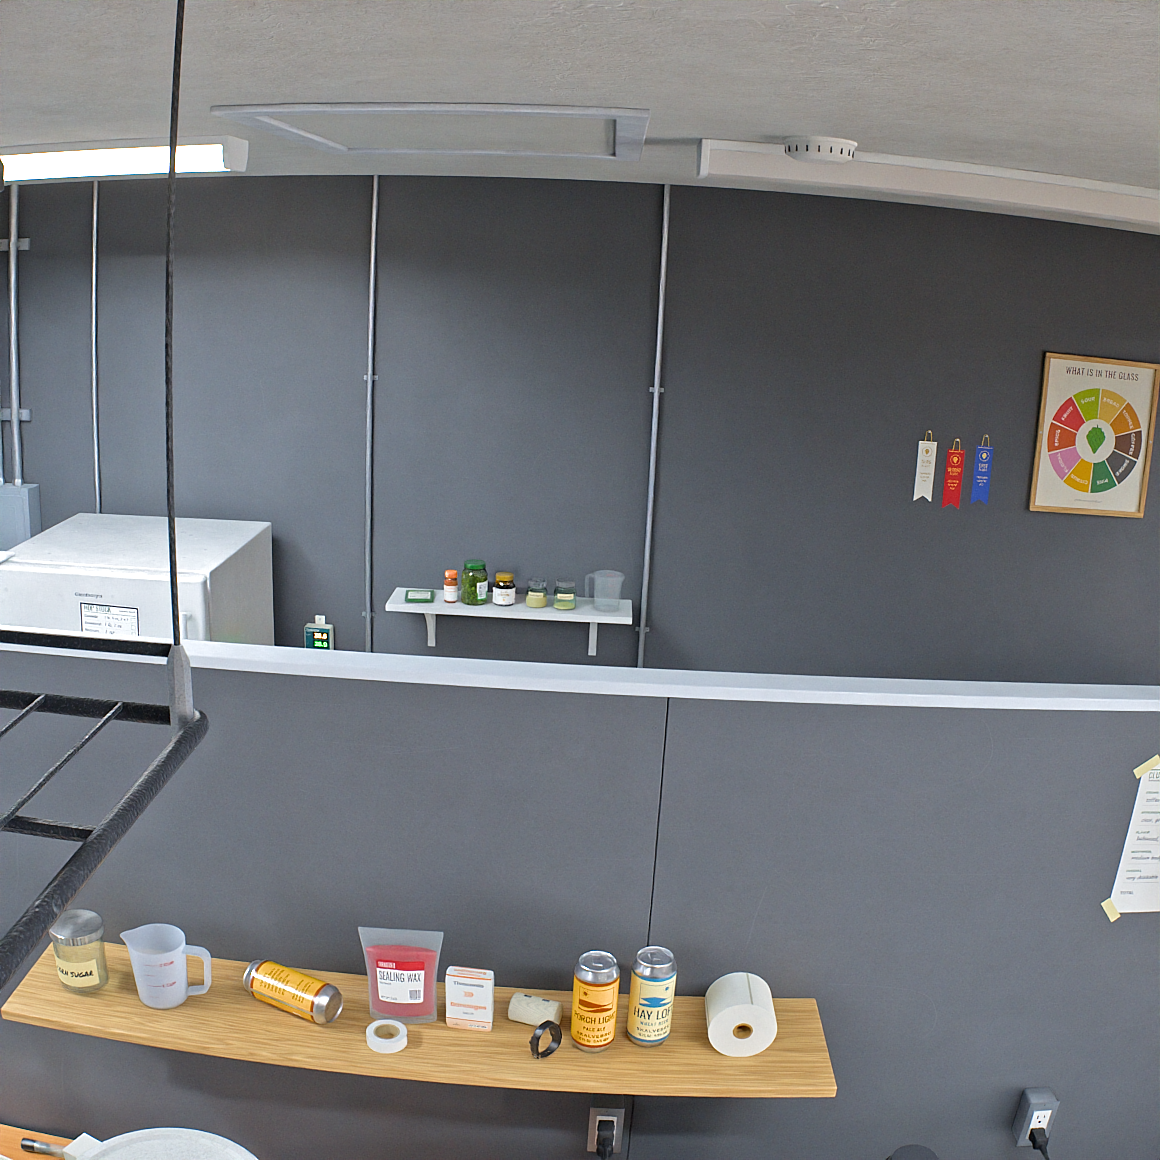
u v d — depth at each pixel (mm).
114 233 3676
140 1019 1661
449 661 1756
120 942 1858
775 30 1119
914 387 3719
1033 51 1064
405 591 3896
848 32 1092
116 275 3711
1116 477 3756
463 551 3903
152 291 3721
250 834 1792
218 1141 1479
